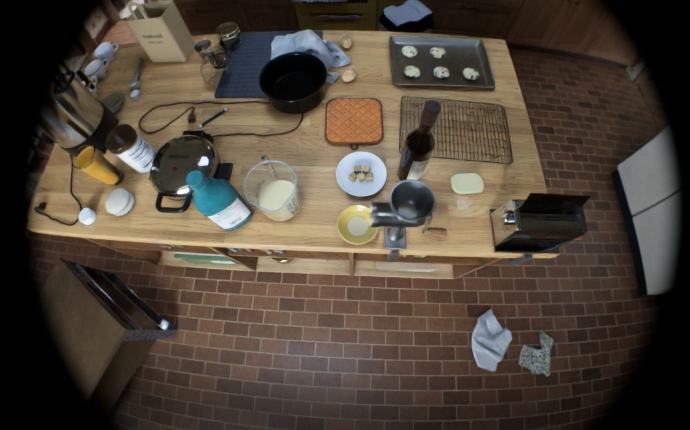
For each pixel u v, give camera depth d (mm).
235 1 2004
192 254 1472
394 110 959
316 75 1005
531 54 2334
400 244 780
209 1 1992
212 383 1450
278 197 800
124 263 1692
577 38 2086
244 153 903
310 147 908
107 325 1143
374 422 1383
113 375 1305
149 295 1621
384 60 1046
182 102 983
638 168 1591
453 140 892
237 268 1564
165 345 1518
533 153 895
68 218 828
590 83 2223
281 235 803
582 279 1628
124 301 1451
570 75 2250
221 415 1391
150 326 1405
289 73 1013
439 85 975
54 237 1756
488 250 781
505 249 773
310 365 1488
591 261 1667
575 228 660
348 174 862
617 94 2188
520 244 777
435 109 586
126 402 1392
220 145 916
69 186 872
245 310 1594
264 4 2036
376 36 1098
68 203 848
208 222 819
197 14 2096
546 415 1361
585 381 1413
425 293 1620
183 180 755
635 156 1614
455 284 1636
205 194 622
